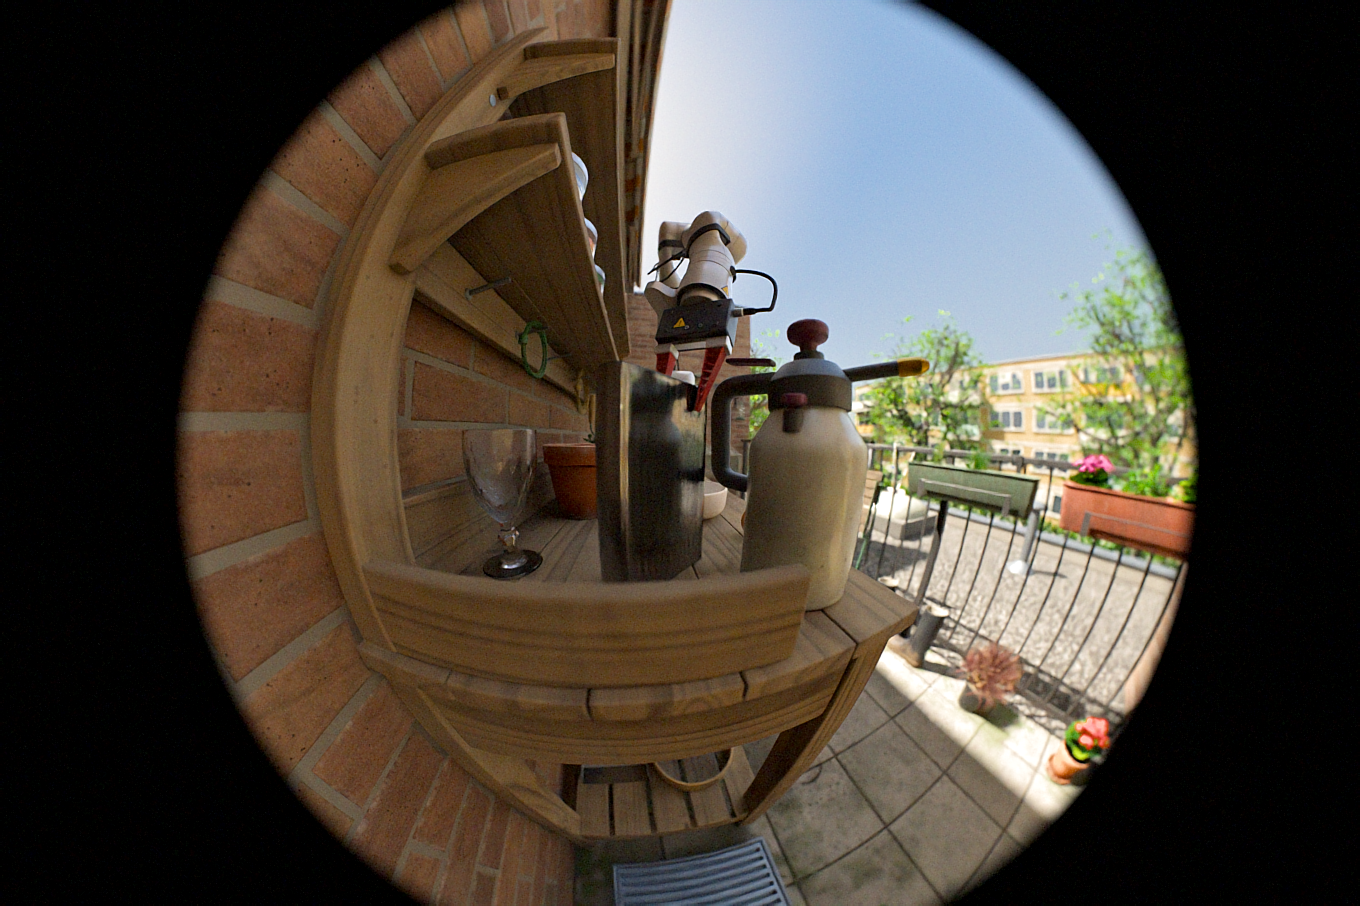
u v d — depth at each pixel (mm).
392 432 107
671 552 241
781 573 131
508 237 165
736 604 120
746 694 121
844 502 172
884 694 606
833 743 472
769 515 197
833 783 328
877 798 222
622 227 1149
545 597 100
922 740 341
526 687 100
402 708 78
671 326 274
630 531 191
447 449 228
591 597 105
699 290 257
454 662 89
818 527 175
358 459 77
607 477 182
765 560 201
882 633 147
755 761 467
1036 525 902
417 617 82
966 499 606
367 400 81
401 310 93
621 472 180
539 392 519
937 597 1116
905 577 1451
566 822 151
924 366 140
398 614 78
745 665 128
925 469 792
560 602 101
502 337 278
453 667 89
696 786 292
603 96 111
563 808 171
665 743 134
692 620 115
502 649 95
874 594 196
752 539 217
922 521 2239
